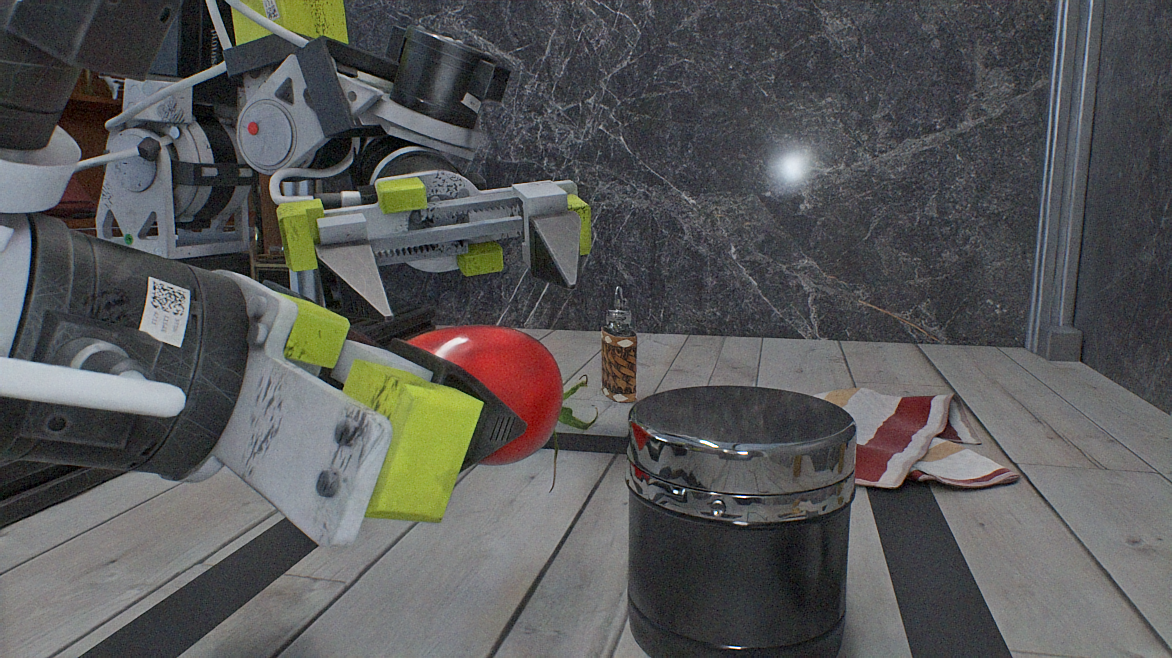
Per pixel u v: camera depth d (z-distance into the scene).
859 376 0.646
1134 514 0.375
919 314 0.771
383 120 0.495
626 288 0.832
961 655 0.264
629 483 0.264
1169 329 0.539
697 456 0.237
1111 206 0.642
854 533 0.357
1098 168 0.671
